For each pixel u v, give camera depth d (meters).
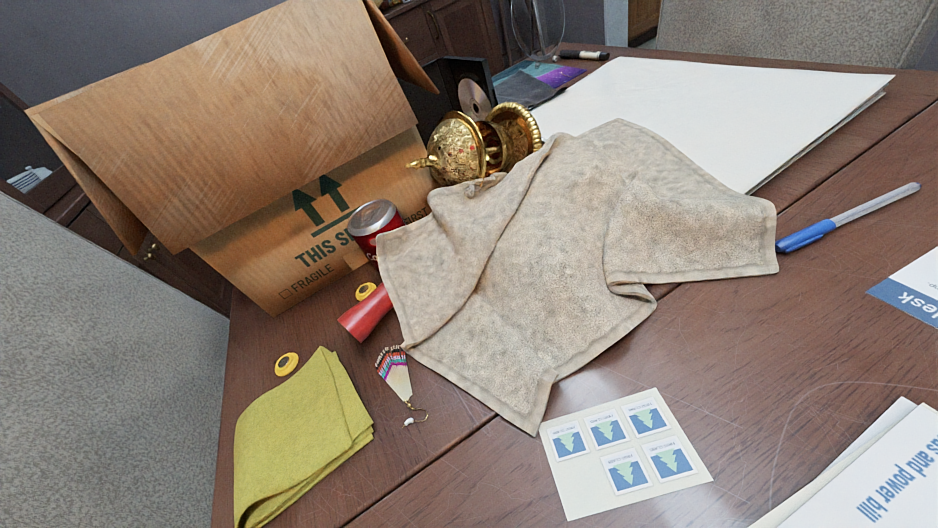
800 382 0.247
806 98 0.431
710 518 0.214
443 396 0.325
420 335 0.361
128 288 0.551
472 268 0.362
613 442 0.256
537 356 0.302
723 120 0.452
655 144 0.456
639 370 0.287
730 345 0.279
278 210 0.416
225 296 1.730
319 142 0.365
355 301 0.458
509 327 0.334
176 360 0.538
